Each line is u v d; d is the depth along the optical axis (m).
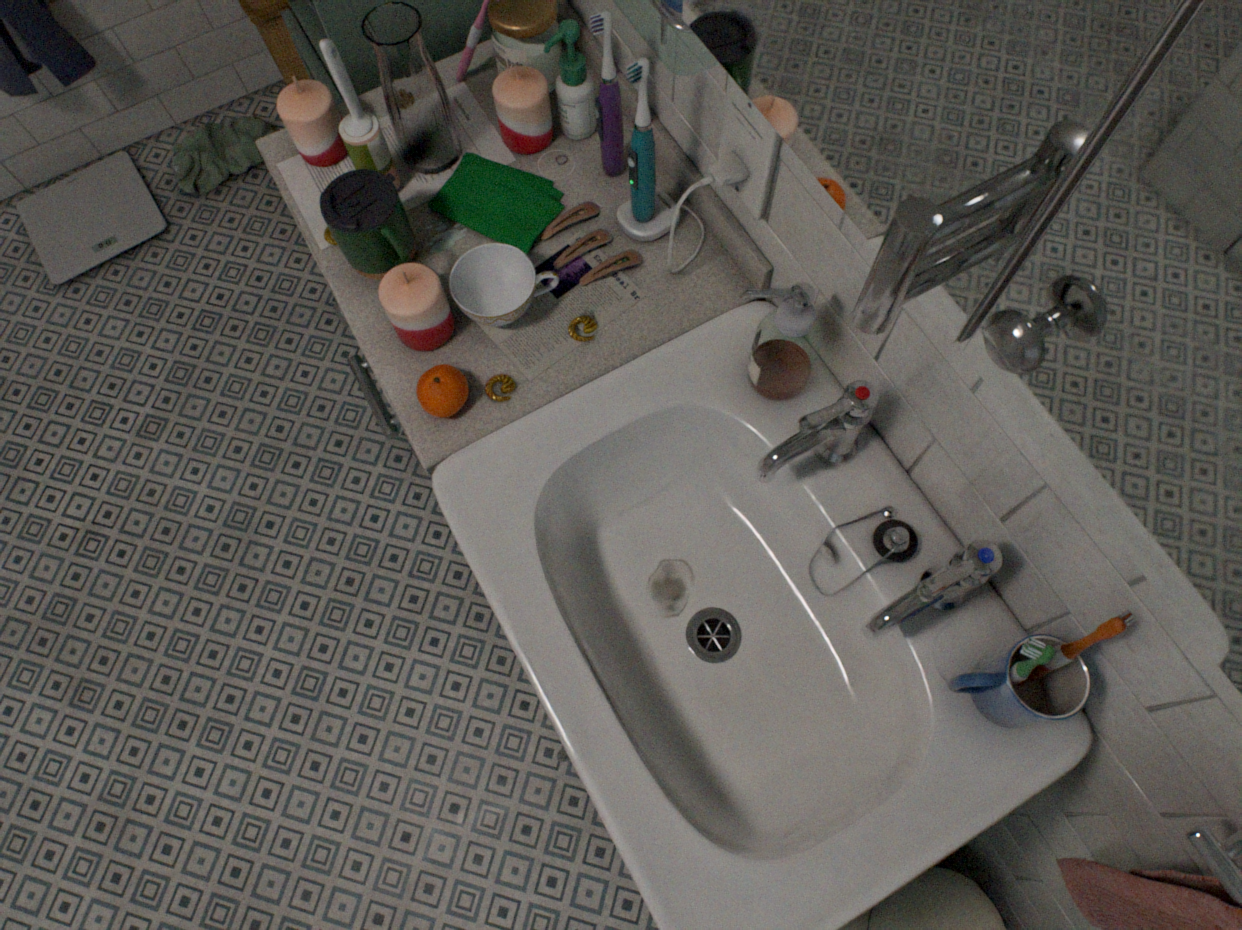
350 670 1.698
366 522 1.814
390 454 1.872
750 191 0.927
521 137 1.095
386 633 1.724
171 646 1.723
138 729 1.662
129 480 1.862
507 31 1.063
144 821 1.598
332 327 1.998
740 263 1.043
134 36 2.001
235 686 1.690
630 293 1.042
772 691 0.992
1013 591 0.862
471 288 1.026
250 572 1.778
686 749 0.967
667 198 1.071
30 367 1.975
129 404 1.933
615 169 1.094
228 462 1.873
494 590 0.897
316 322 2.004
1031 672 0.807
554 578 0.976
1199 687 0.671
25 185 2.162
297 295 2.033
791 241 0.927
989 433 0.766
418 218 1.092
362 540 1.799
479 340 1.022
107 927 1.531
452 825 1.586
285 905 1.540
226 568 1.782
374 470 1.859
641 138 0.926
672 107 1.033
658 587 1.041
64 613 1.753
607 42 0.923
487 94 1.168
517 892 1.541
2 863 1.574
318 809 1.601
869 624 0.816
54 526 1.825
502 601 0.892
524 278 1.023
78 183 2.147
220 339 1.992
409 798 1.605
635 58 1.061
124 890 1.554
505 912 1.529
